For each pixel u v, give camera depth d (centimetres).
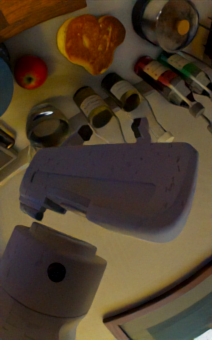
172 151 10.1
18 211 40.7
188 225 31.2
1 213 41.7
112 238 33.8
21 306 5.9
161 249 30.7
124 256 31.8
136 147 11.9
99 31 20.9
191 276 26.4
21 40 18.8
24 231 9.6
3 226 40.0
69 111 41.8
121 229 8.5
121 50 31.2
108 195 10.9
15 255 7.8
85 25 18.5
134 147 12.0
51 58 25.6
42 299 6.5
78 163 14.1
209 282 24.3
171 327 21.5
